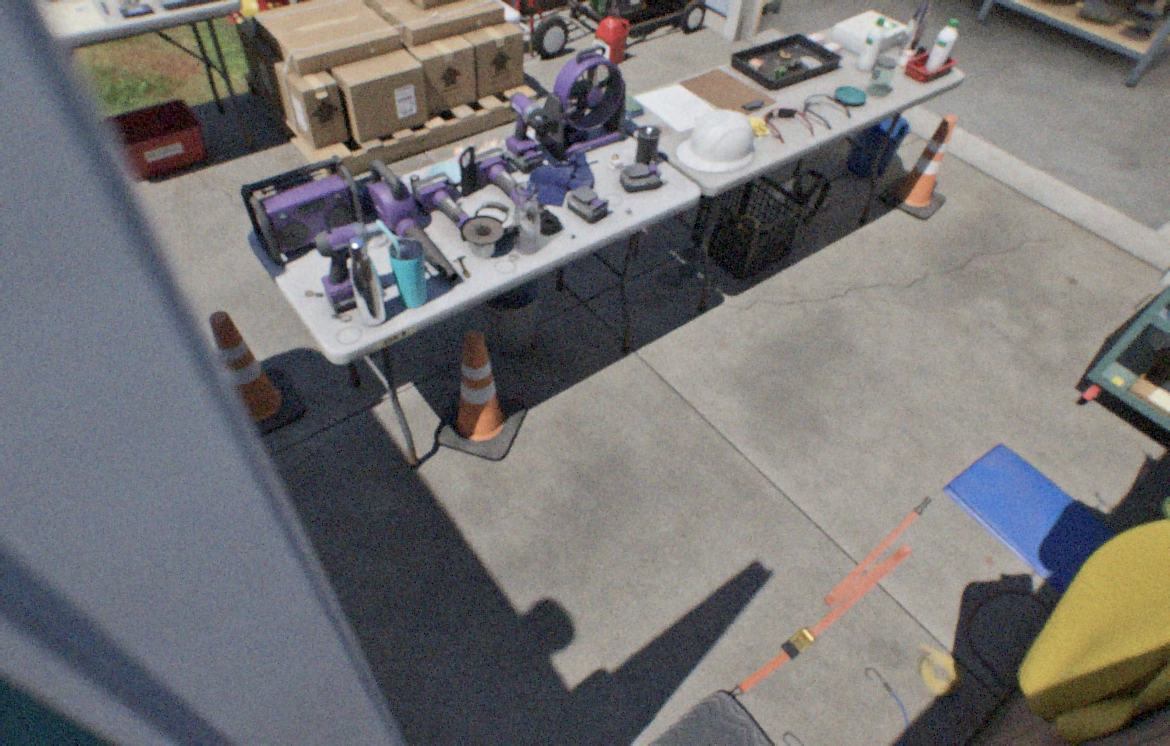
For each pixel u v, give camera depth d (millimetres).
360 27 3491
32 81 147
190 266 3078
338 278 1859
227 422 237
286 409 2592
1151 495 2591
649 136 2343
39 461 203
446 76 3631
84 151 161
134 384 206
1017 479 2562
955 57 4810
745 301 3129
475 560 2283
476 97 3825
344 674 409
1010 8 5403
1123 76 4765
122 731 306
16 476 202
